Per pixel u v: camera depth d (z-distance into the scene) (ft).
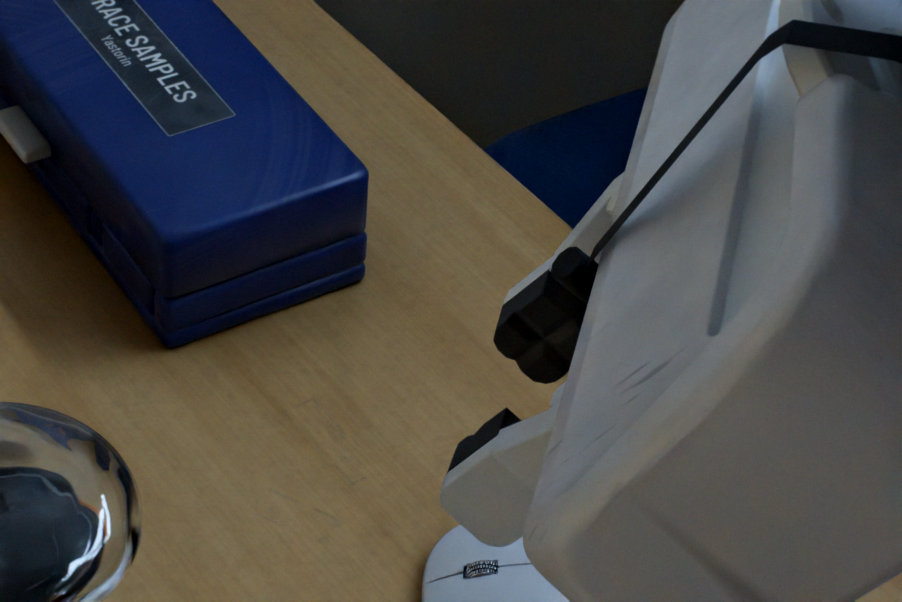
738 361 1.103
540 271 1.595
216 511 2.717
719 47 1.534
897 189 1.174
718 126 1.420
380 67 3.394
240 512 2.718
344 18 5.615
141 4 3.154
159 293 2.860
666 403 1.133
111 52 3.066
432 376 2.911
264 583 2.639
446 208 3.161
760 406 1.108
